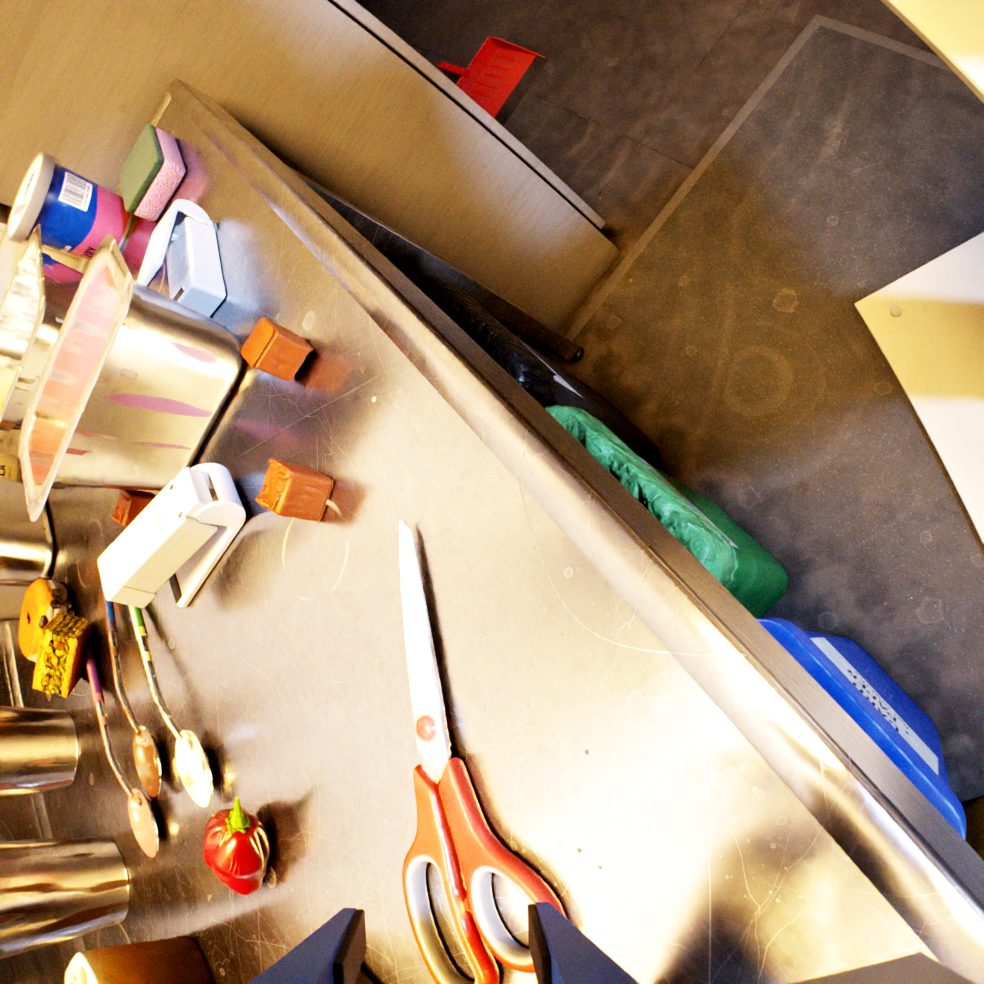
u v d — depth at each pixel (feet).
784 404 3.533
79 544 1.895
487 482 0.952
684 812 0.696
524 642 0.867
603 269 4.389
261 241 1.492
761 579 2.752
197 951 1.199
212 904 1.206
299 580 1.179
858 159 3.439
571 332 4.504
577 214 3.934
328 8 2.422
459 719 0.910
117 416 1.268
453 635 0.942
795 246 3.619
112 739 1.573
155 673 1.394
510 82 5.316
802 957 0.583
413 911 0.853
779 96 3.797
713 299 3.896
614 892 0.725
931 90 3.198
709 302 3.909
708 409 3.809
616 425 3.406
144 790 1.434
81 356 1.376
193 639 1.379
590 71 4.806
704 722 0.704
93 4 1.958
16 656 2.179
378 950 0.925
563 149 4.838
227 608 1.312
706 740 0.698
